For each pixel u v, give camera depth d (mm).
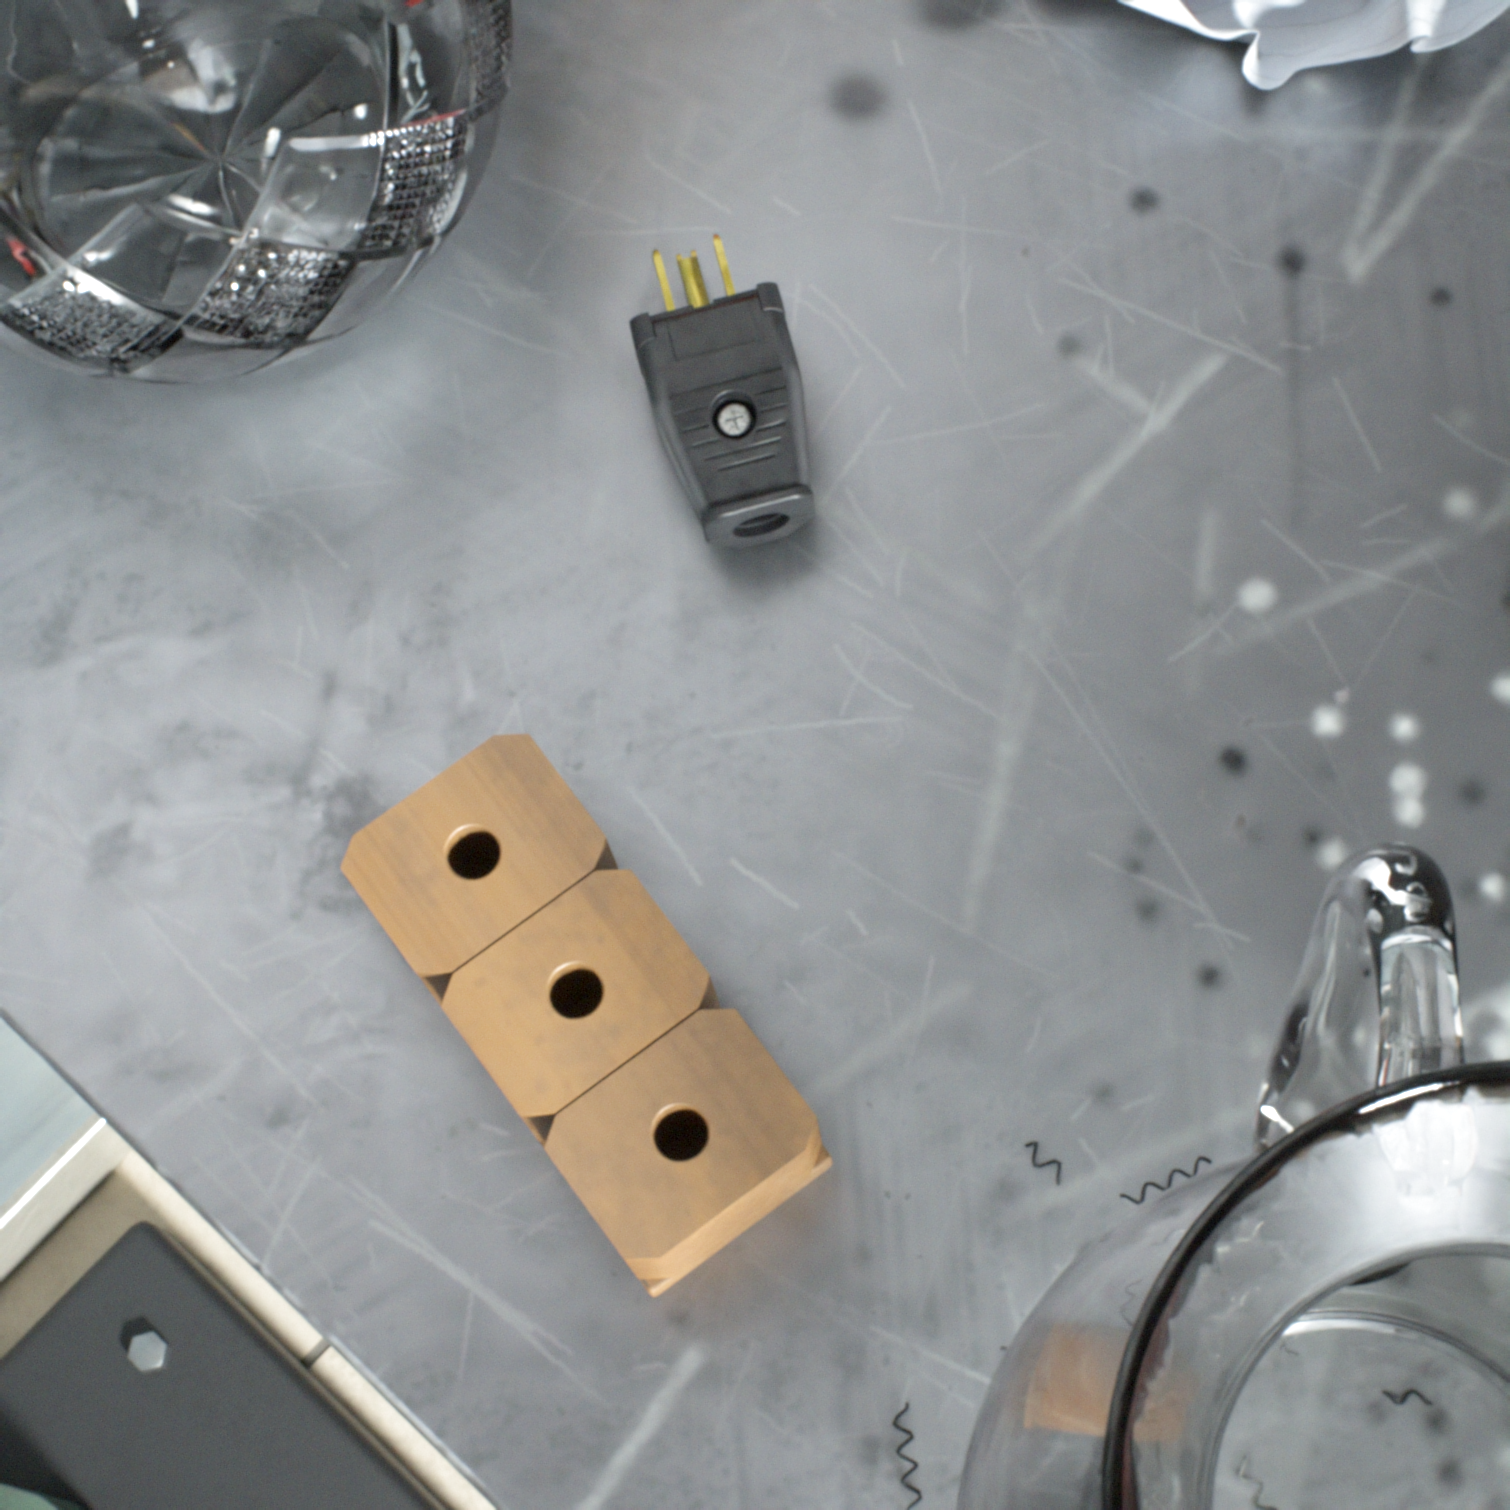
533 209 732
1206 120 731
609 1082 642
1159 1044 680
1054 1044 681
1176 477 711
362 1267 675
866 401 718
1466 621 700
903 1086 680
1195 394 715
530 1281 673
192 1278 1534
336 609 711
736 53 740
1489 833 688
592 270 728
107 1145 1558
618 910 650
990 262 725
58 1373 1525
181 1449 1514
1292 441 712
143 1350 1515
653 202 732
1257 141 730
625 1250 633
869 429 716
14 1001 692
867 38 740
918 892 690
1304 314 719
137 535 717
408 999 689
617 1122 640
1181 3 734
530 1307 671
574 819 655
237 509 717
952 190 730
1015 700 699
